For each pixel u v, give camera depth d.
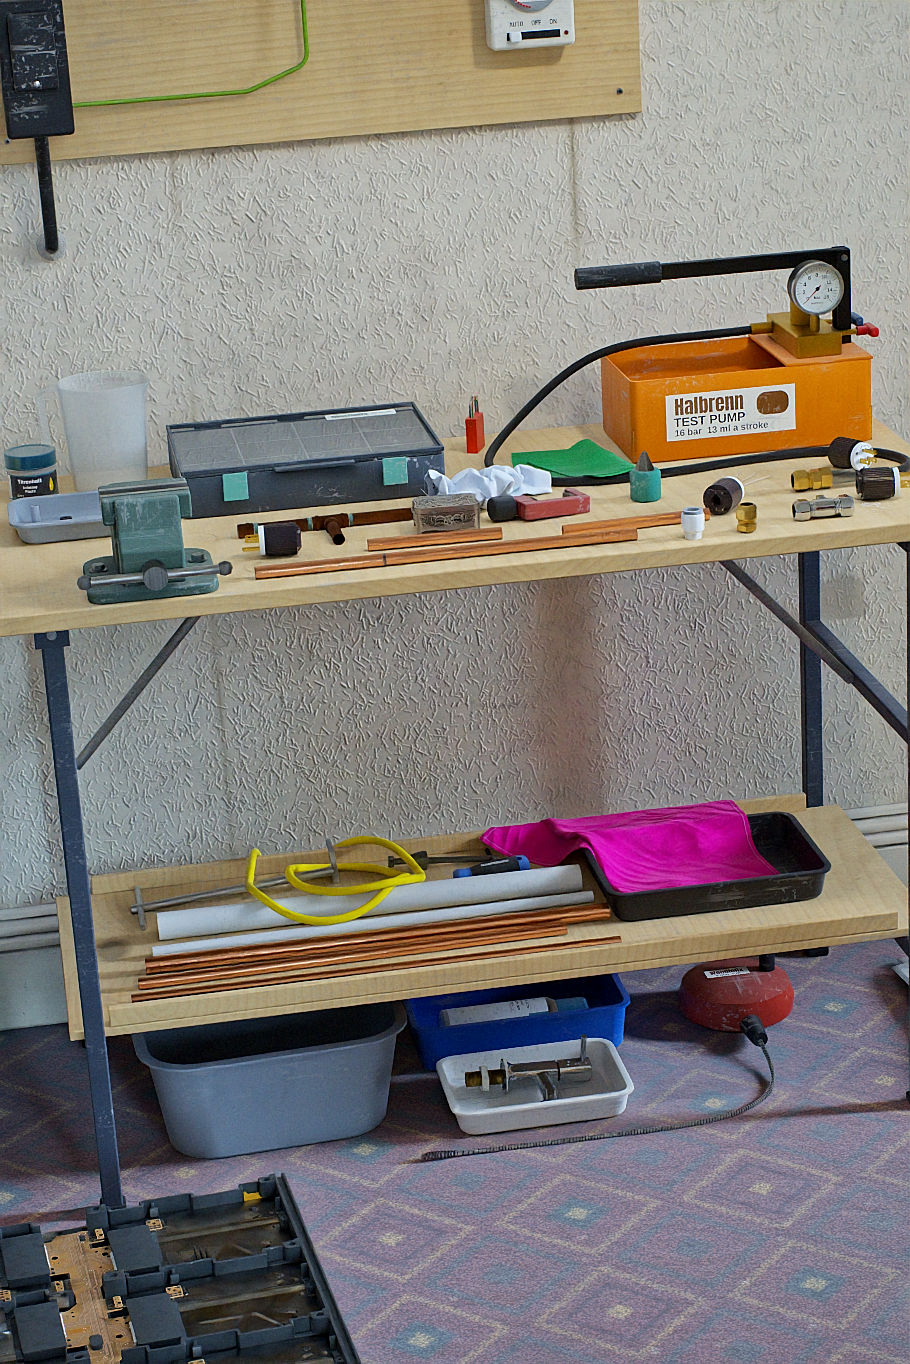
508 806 4.230
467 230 3.948
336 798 4.181
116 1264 3.270
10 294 3.872
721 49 3.927
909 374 4.121
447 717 4.170
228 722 4.116
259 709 4.118
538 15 3.809
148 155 3.844
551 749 4.213
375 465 3.703
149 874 4.031
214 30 3.791
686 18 3.906
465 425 3.904
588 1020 3.999
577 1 3.858
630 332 4.033
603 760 4.232
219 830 4.166
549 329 4.012
